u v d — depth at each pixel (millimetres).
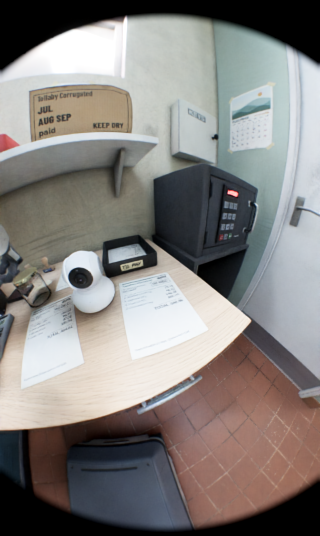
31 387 75
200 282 315
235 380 538
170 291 286
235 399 432
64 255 444
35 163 132
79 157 202
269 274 550
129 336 187
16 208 226
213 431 297
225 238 402
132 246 519
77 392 96
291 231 375
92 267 193
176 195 364
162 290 289
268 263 542
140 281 319
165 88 183
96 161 264
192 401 469
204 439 267
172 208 412
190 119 283
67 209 359
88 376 121
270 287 558
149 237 636
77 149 160
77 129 122
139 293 281
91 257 197
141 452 162
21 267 333
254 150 329
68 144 127
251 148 332
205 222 326
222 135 408
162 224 521
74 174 300
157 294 278
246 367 595
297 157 201
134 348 169
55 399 77
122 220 514
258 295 647
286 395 333
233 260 649
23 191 215
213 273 841
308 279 343
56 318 199
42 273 361
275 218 409
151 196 515
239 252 595
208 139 373
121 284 308
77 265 176
